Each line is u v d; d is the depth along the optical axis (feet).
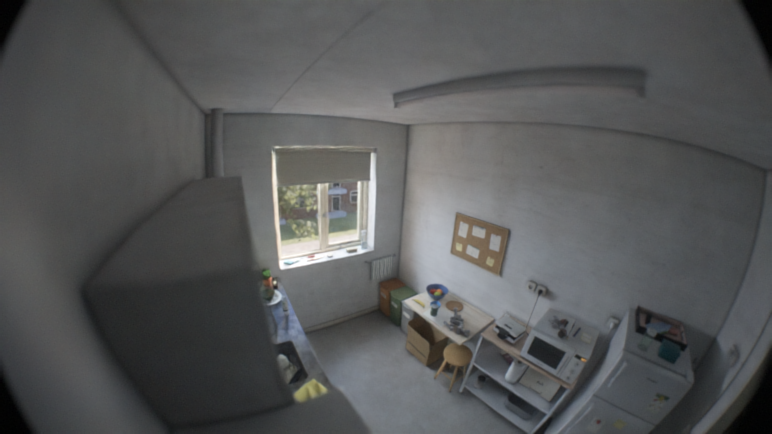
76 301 0.457
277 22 1.488
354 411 1.429
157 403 0.789
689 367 1.148
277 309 6.225
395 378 7.114
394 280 10.908
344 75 3.163
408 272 10.583
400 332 9.513
